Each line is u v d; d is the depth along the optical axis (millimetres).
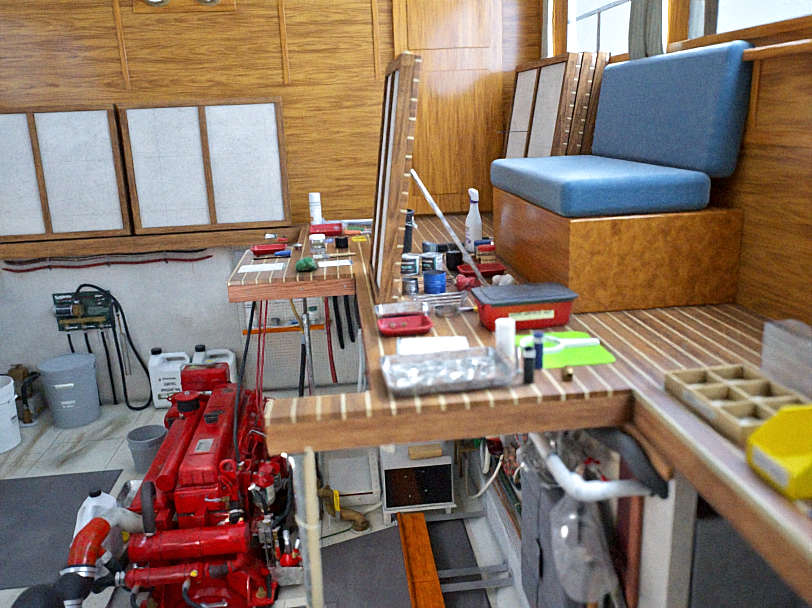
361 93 4042
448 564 2682
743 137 2095
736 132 2068
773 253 2001
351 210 4219
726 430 1343
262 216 4054
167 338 4311
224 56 3908
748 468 1221
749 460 1234
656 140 2438
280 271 2933
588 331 1992
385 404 1552
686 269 2159
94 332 4252
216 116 3906
